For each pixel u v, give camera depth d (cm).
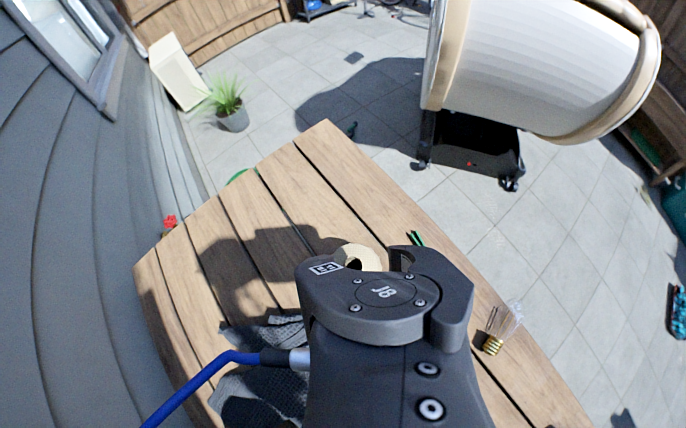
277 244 37.6
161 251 39.8
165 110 156.9
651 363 64.9
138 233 56.7
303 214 39.1
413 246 15.8
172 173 108.1
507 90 62.4
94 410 16.6
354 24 217.0
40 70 27.3
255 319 33.5
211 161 160.0
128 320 35.7
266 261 36.8
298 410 25.6
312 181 41.2
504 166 117.2
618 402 64.2
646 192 109.2
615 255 99.8
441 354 6.6
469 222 122.3
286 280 35.3
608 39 29.9
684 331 55.4
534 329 96.3
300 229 38.2
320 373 7.0
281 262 36.5
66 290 24.3
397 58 182.3
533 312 99.6
